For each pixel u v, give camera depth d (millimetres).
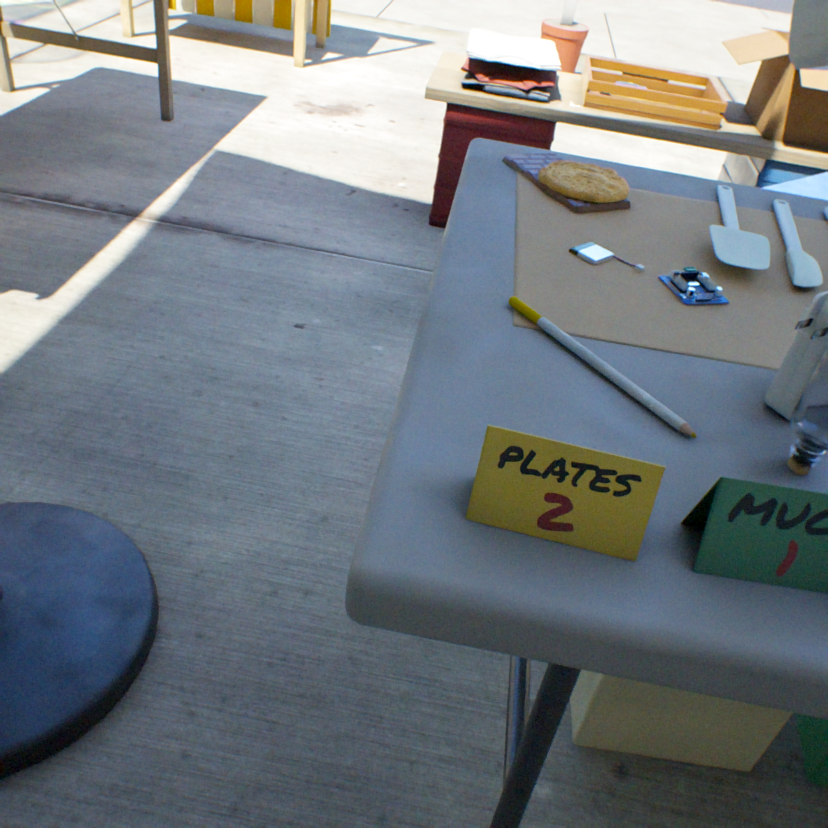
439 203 2478
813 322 541
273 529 1414
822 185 1390
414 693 1189
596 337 641
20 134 2688
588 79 2283
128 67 3426
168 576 1302
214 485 1482
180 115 3036
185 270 2103
